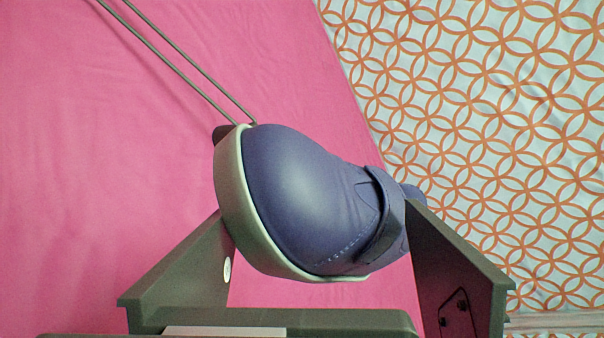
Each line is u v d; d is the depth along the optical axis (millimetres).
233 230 119
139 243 272
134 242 269
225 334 63
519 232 637
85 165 256
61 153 245
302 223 115
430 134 643
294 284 401
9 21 241
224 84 398
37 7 258
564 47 506
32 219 222
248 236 116
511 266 668
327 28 654
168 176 309
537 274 651
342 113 619
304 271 134
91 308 235
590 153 541
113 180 269
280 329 64
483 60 559
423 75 609
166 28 352
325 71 610
